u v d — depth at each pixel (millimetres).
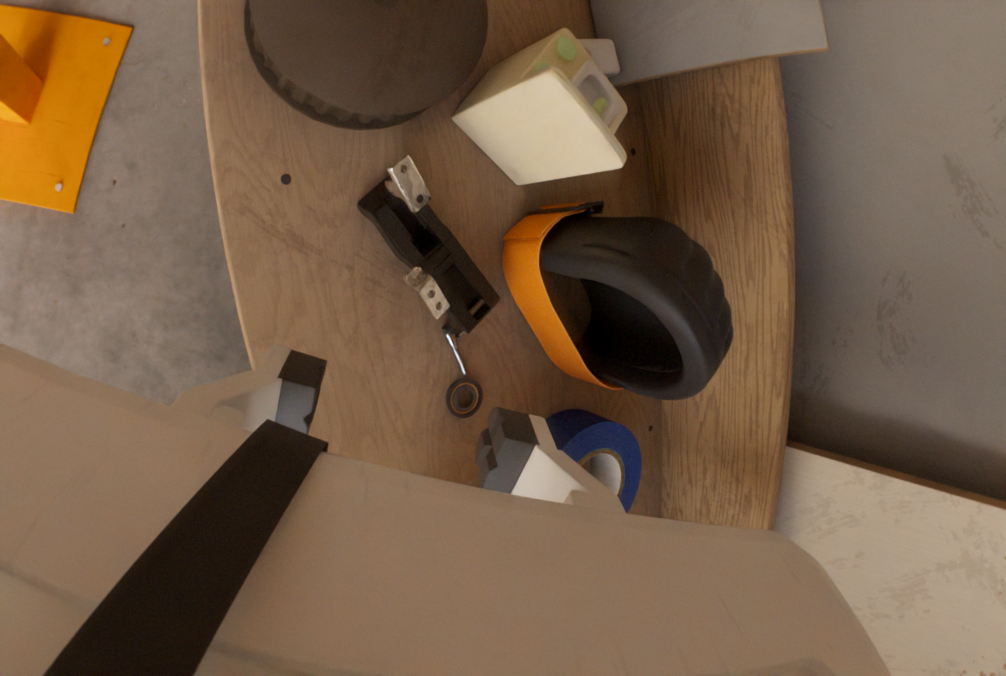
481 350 418
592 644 58
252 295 310
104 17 747
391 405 380
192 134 936
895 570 401
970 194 311
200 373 1038
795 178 474
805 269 494
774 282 404
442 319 393
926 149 337
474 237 397
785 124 362
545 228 364
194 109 926
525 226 390
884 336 427
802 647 68
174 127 909
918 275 380
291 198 313
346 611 50
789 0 299
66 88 734
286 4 241
